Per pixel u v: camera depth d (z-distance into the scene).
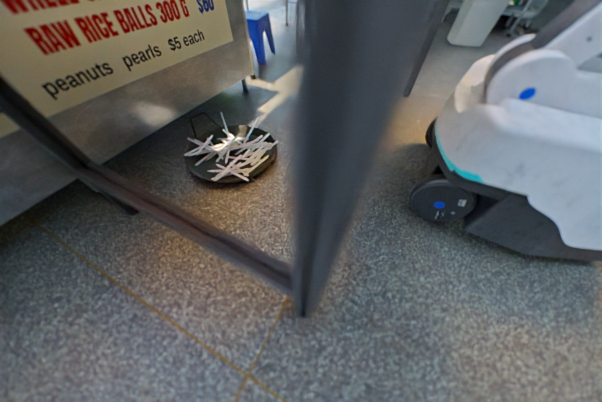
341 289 0.573
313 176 0.102
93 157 0.676
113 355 0.467
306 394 0.438
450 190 0.590
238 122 1.058
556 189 0.458
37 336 0.483
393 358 0.481
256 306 0.540
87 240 0.637
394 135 1.031
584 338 0.514
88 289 0.551
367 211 0.739
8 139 0.505
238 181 0.791
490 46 2.037
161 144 0.933
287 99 0.076
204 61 0.896
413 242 0.669
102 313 0.518
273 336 0.501
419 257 0.638
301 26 0.057
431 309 0.548
